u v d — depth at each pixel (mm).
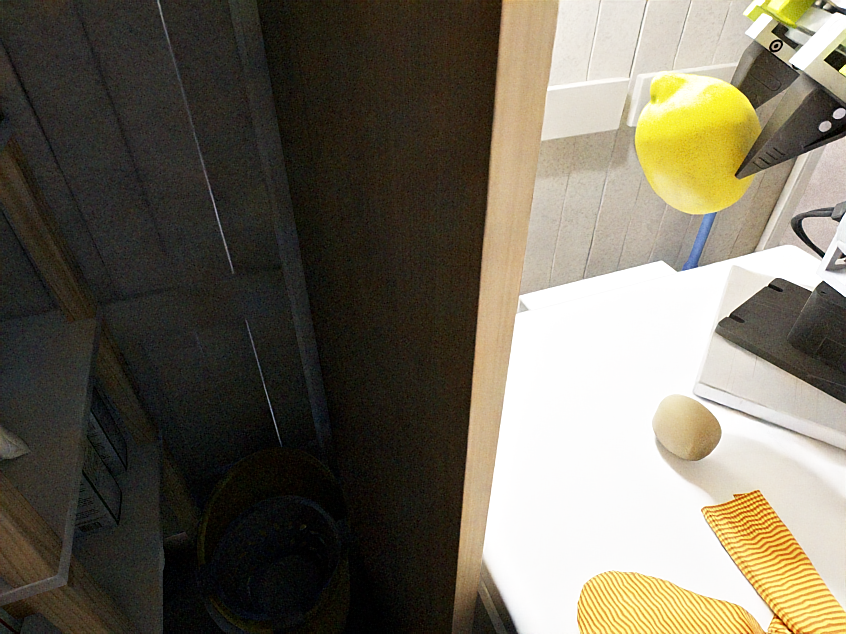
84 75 667
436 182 216
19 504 458
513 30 145
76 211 758
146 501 871
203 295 889
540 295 609
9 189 645
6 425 627
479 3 151
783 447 432
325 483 1118
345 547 960
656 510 389
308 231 708
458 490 293
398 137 249
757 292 549
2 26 612
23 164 649
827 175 1243
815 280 610
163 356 953
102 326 802
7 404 652
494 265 194
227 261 888
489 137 164
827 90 272
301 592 1013
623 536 374
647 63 951
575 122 949
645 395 475
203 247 858
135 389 897
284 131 704
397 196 274
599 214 1132
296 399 1136
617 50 914
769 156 307
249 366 1037
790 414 437
